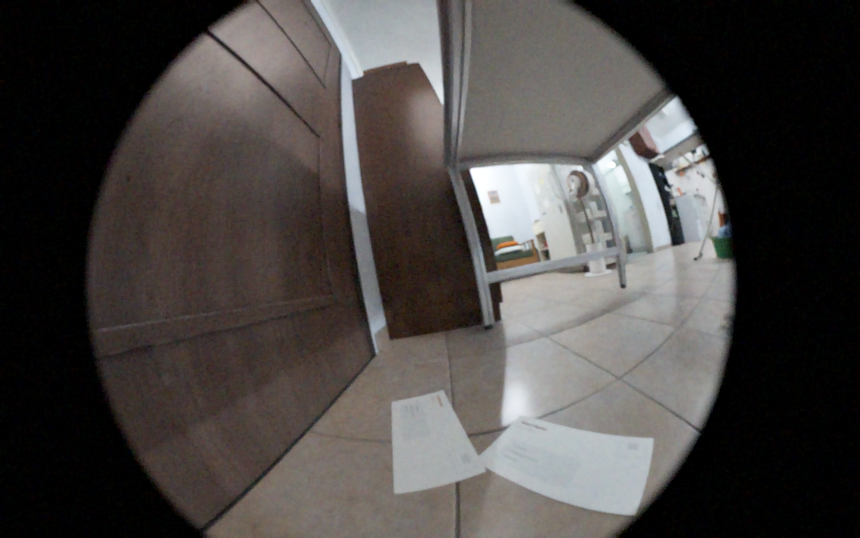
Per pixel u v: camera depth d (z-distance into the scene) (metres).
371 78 0.856
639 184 1.185
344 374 0.444
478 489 0.119
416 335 0.852
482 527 0.067
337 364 0.426
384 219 0.861
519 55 0.175
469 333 0.718
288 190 0.341
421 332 0.848
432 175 0.822
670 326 0.155
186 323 0.112
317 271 0.429
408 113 0.828
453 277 0.821
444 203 0.818
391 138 0.846
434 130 0.811
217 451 0.086
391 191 0.853
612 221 0.577
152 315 0.069
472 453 0.177
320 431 0.260
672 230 0.961
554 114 0.362
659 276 0.447
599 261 1.087
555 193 1.582
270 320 0.261
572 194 1.149
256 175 0.244
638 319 0.284
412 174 0.836
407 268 0.851
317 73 0.406
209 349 0.140
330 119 0.562
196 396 0.098
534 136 0.510
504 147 0.606
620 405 0.123
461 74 0.255
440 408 0.299
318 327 0.391
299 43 0.235
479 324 0.808
